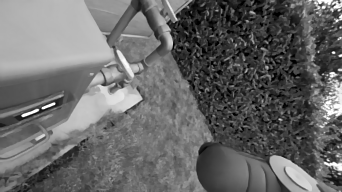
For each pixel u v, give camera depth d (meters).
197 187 1.376
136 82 1.068
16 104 0.107
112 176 0.656
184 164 1.347
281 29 1.224
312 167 1.818
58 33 0.094
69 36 0.103
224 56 1.751
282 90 1.599
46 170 0.417
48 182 0.418
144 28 1.253
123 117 0.825
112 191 0.625
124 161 0.761
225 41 1.612
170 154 1.146
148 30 1.352
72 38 0.105
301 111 1.525
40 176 0.401
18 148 0.375
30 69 0.074
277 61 1.416
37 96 0.121
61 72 0.101
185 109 1.803
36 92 0.111
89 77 0.174
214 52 1.833
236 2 1.311
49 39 0.087
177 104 1.604
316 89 1.281
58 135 0.499
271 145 2.046
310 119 1.467
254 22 1.359
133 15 0.472
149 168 0.914
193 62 2.079
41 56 0.079
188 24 1.724
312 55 1.146
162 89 1.440
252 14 1.304
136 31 1.223
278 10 1.159
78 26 0.113
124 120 0.801
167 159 1.110
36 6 0.084
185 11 1.650
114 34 0.550
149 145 0.987
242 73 1.691
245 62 1.686
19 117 0.127
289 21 1.125
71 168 0.489
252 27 1.380
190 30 1.794
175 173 1.159
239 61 1.651
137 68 0.527
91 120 0.660
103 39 0.139
